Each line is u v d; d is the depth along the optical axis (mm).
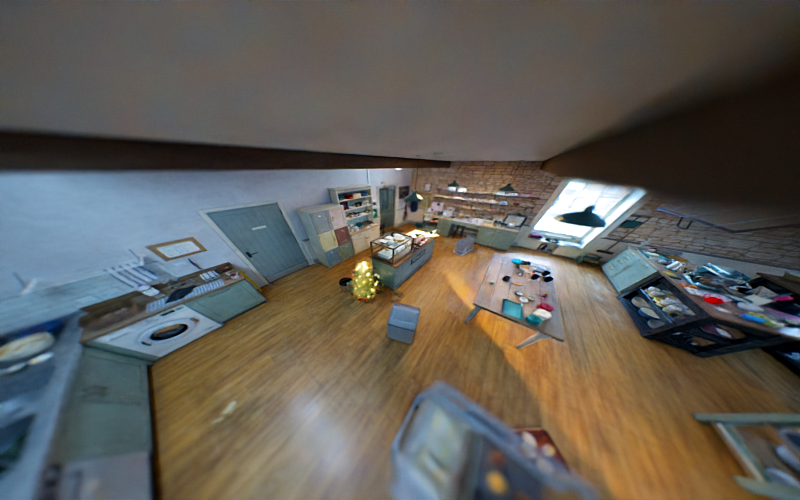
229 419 1535
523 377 1869
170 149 1042
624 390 1771
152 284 2049
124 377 1586
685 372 1935
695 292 2075
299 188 2912
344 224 3474
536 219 4247
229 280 2271
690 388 1795
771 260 2758
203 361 1980
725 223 149
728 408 1648
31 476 845
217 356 2033
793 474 1235
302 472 1276
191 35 172
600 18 146
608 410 1624
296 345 2168
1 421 1021
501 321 2541
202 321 2180
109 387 1428
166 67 231
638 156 346
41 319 1586
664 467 1318
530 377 1870
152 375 1844
